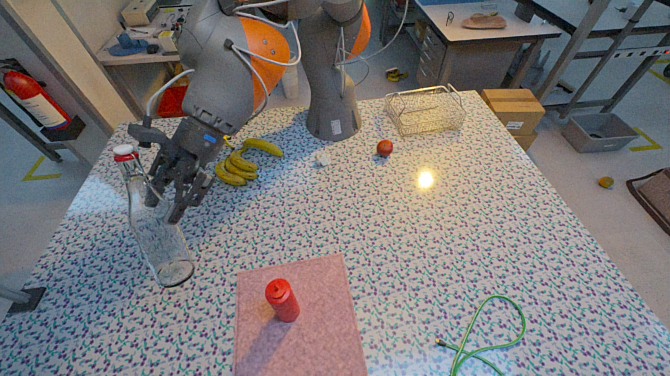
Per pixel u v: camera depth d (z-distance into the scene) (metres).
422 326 0.683
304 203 0.923
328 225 0.868
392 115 1.134
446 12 2.012
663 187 1.806
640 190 1.948
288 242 0.833
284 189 0.962
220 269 0.782
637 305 0.707
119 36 1.648
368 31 0.870
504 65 2.019
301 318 0.694
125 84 1.796
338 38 0.844
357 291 0.738
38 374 0.630
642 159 2.170
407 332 0.675
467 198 0.928
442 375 0.619
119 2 1.957
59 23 1.355
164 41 1.595
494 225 0.861
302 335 0.670
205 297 0.734
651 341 0.656
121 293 0.743
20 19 1.168
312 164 1.036
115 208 0.920
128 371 0.631
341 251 0.812
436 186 0.962
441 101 1.280
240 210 0.909
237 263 0.793
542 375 0.617
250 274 0.768
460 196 0.933
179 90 2.261
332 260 0.790
